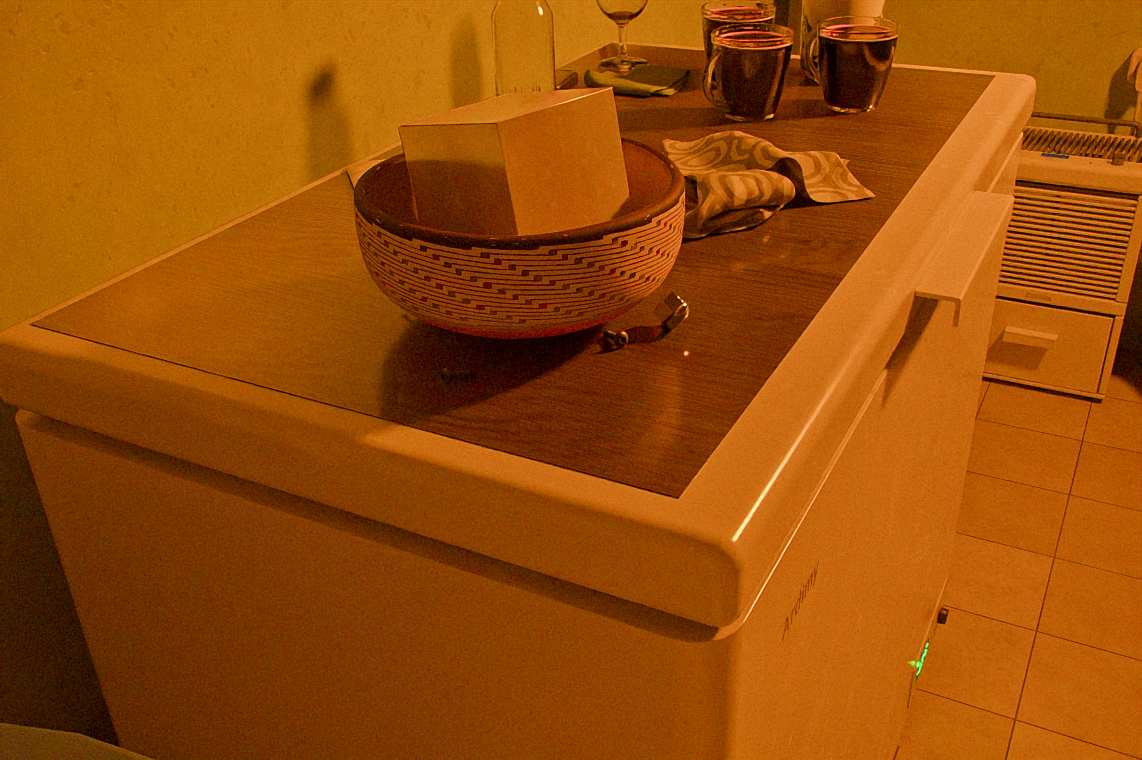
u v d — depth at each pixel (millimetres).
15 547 965
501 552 618
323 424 660
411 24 1308
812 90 1266
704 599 562
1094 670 1635
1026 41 2307
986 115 1163
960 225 951
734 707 620
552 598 616
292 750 821
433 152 726
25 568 978
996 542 1903
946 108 1187
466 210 724
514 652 651
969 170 1020
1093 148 2187
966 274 863
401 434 647
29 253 918
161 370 725
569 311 680
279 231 933
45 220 925
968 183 998
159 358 738
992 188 1162
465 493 611
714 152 1001
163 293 829
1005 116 1164
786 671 722
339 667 743
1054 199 2147
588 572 593
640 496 585
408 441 640
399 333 759
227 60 1066
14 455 945
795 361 709
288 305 804
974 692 1604
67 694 1050
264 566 732
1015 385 2365
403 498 636
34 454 805
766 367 702
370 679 733
